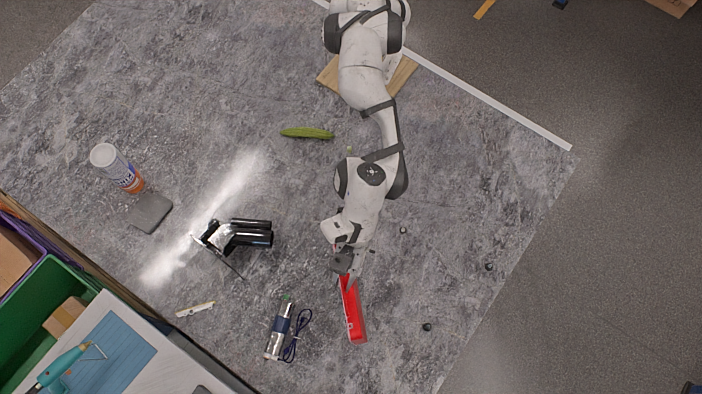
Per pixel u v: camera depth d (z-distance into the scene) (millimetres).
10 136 1940
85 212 1843
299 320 1720
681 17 3020
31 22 3010
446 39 2970
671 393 2349
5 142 1932
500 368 2385
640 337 2430
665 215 2625
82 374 1569
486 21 3010
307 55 2055
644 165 2715
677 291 2500
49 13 3030
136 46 2069
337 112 1972
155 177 1886
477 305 1736
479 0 3059
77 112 1973
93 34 2088
